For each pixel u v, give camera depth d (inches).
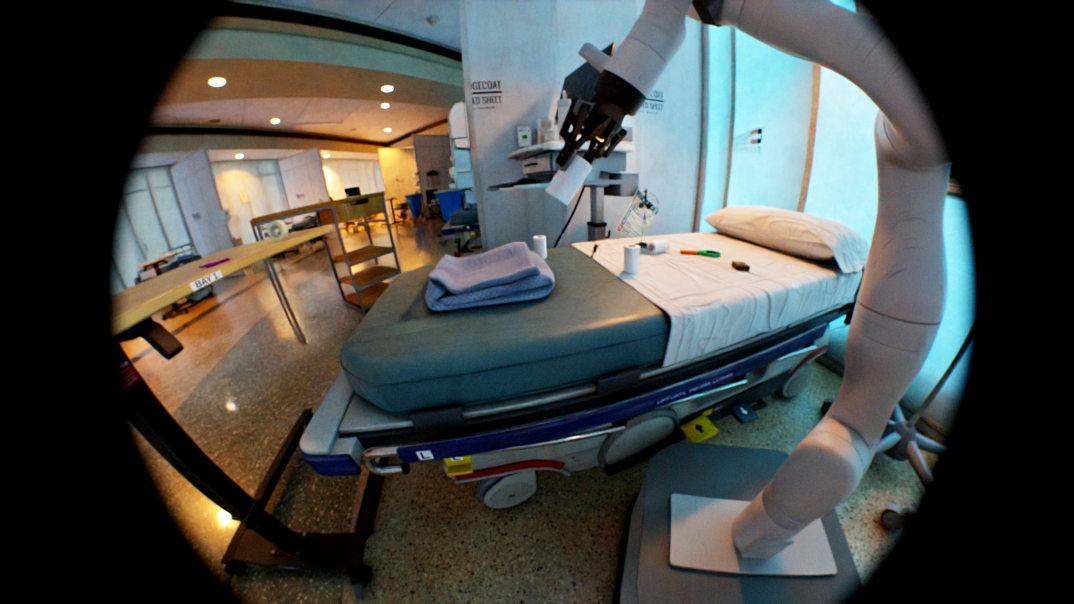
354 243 217.61
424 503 28.67
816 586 9.58
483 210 64.77
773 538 11.23
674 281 26.01
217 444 31.26
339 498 27.74
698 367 22.35
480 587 20.10
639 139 65.62
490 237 68.05
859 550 15.04
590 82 42.17
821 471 8.75
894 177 6.28
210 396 42.05
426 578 20.48
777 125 45.28
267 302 98.22
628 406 18.51
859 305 7.96
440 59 134.77
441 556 22.83
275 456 31.90
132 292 10.41
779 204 50.25
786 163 45.96
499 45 49.23
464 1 42.96
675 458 22.14
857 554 14.81
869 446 8.11
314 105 168.29
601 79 11.84
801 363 32.42
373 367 16.46
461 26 45.45
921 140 4.16
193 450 12.30
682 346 21.11
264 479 25.51
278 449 33.23
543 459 24.69
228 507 13.75
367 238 234.73
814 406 35.05
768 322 23.61
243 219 194.66
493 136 58.03
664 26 9.23
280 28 64.81
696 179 74.18
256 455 31.27
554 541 24.58
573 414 18.40
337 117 213.33
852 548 15.59
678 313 20.22
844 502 20.36
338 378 21.99
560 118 39.85
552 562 22.46
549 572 21.51
